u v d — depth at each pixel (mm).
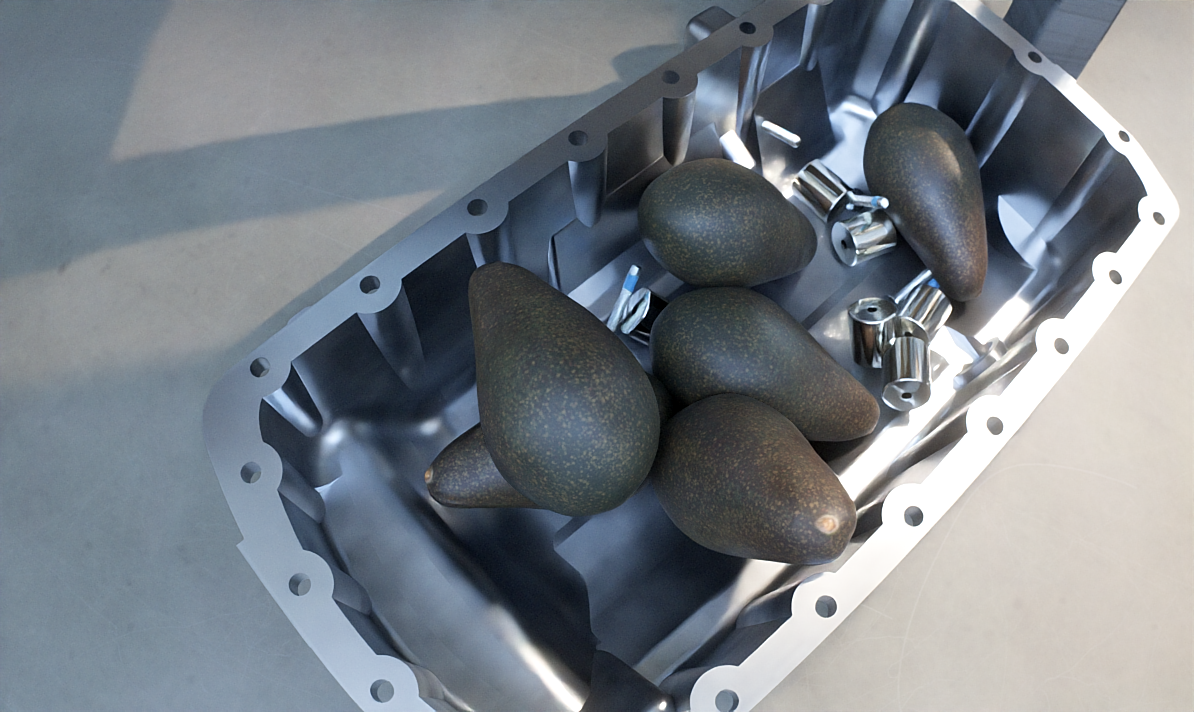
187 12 569
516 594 382
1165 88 561
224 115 529
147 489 434
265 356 342
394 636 358
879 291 479
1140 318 481
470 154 516
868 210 500
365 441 396
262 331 470
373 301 351
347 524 377
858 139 521
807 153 507
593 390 315
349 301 351
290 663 401
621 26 558
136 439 444
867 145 468
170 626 406
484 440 379
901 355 417
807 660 406
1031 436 451
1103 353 471
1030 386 340
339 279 483
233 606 411
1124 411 457
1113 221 413
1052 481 441
